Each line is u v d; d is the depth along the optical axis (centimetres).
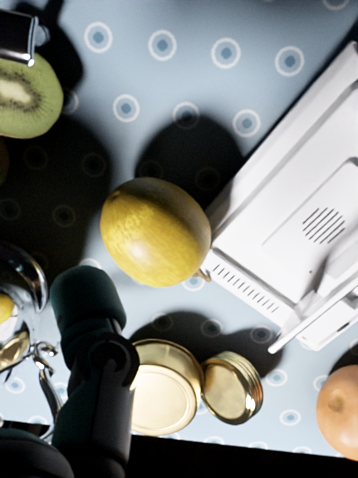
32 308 30.1
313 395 38.8
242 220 30.3
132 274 28.0
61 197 32.7
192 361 35.7
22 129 27.2
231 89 29.4
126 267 27.6
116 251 27.1
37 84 27.2
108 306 17.5
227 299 35.5
